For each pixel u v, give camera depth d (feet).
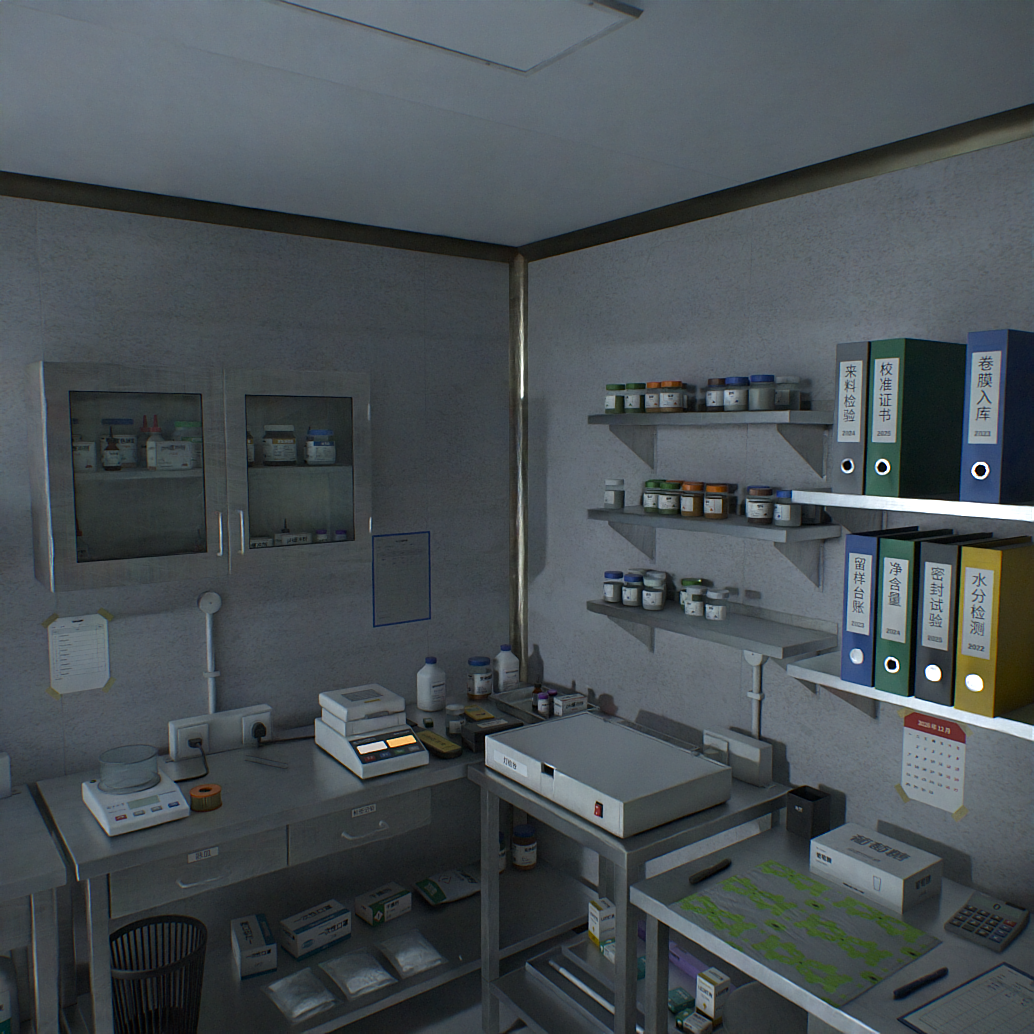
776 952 5.675
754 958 5.610
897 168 6.774
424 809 8.174
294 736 9.008
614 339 9.406
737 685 8.327
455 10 4.476
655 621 8.117
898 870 6.236
